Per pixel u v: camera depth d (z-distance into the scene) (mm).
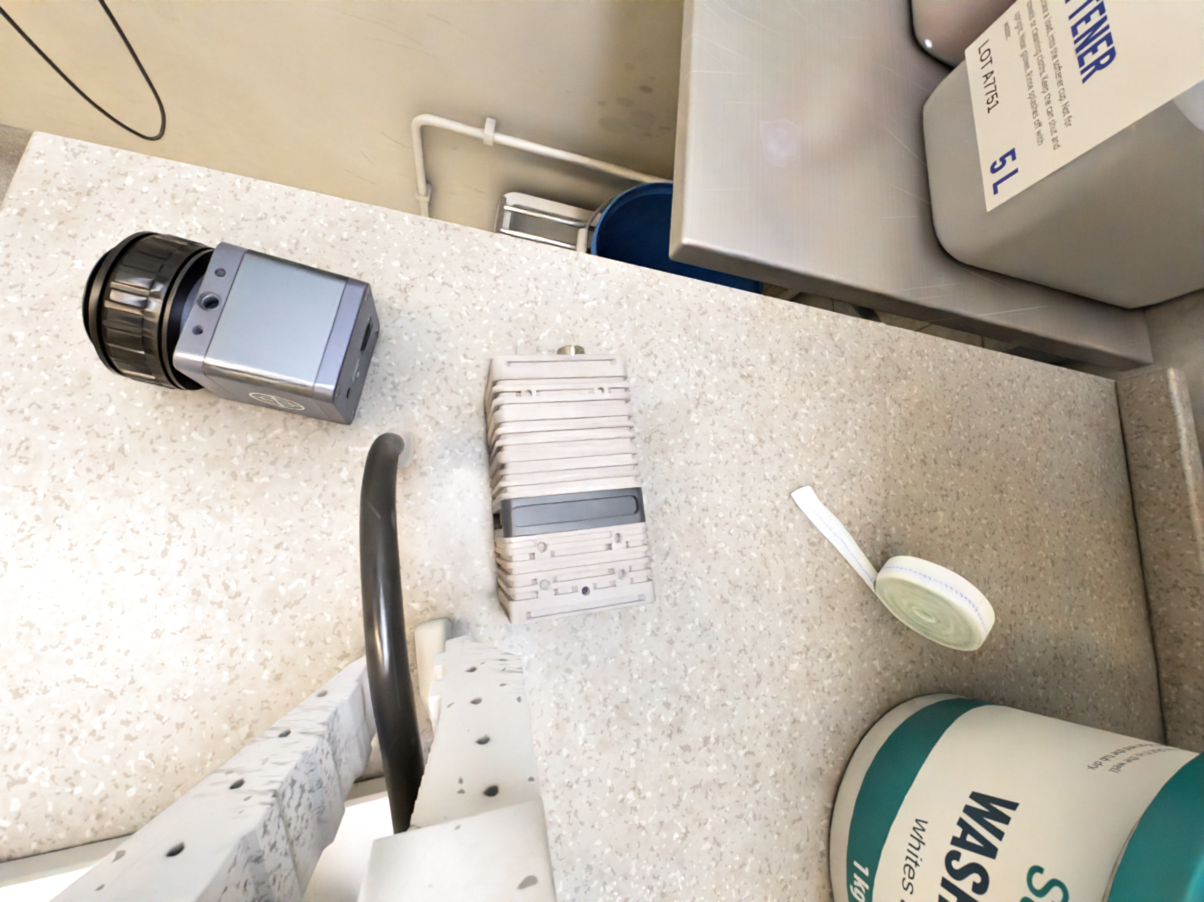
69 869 143
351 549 193
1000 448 290
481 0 646
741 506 239
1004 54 269
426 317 219
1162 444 299
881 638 244
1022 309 319
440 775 68
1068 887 137
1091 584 287
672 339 248
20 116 908
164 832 62
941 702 228
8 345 177
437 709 86
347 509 195
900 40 343
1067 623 277
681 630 220
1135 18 210
